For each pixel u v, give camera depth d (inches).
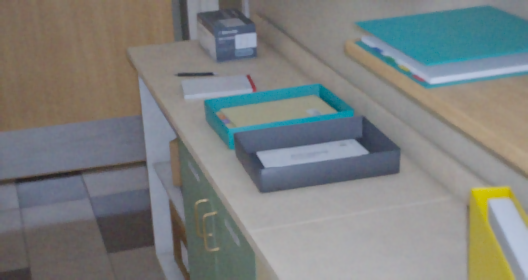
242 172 94.04
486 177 81.95
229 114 106.24
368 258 76.42
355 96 106.82
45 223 172.73
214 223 97.94
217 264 99.54
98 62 188.21
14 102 187.00
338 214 84.13
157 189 146.40
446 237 79.06
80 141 192.35
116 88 190.64
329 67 115.09
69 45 185.91
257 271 82.87
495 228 54.22
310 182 89.72
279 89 109.85
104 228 169.46
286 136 98.78
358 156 89.92
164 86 121.26
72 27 184.96
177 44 139.61
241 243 87.29
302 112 105.53
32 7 182.13
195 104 114.05
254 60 129.84
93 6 184.60
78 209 177.49
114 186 186.48
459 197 85.71
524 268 48.25
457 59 63.04
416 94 64.04
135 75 190.68
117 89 190.75
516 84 62.78
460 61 66.46
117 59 188.86
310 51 121.97
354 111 107.80
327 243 79.16
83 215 174.94
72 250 162.30
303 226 82.31
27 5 181.82
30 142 190.14
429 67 65.59
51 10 183.08
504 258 48.52
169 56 133.94
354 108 107.66
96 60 187.99
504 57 66.72
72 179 190.91
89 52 187.20
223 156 98.21
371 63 70.83
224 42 129.09
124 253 160.17
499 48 64.80
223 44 129.14
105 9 185.29
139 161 196.52
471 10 74.77
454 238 78.83
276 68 125.84
